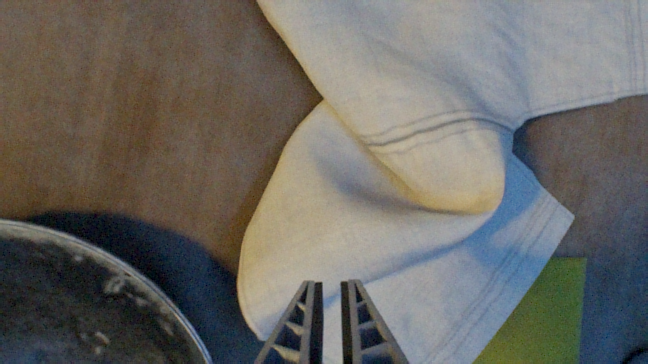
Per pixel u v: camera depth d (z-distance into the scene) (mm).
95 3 197
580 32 250
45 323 197
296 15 198
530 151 252
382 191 216
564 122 255
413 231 181
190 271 215
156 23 203
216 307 219
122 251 207
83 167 201
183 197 212
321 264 179
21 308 193
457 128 196
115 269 187
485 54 226
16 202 196
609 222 268
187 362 199
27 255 183
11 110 193
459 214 188
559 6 246
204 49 209
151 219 209
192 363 198
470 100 207
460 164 195
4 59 190
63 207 200
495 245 247
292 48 202
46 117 196
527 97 241
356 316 110
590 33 252
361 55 201
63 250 183
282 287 180
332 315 229
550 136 254
